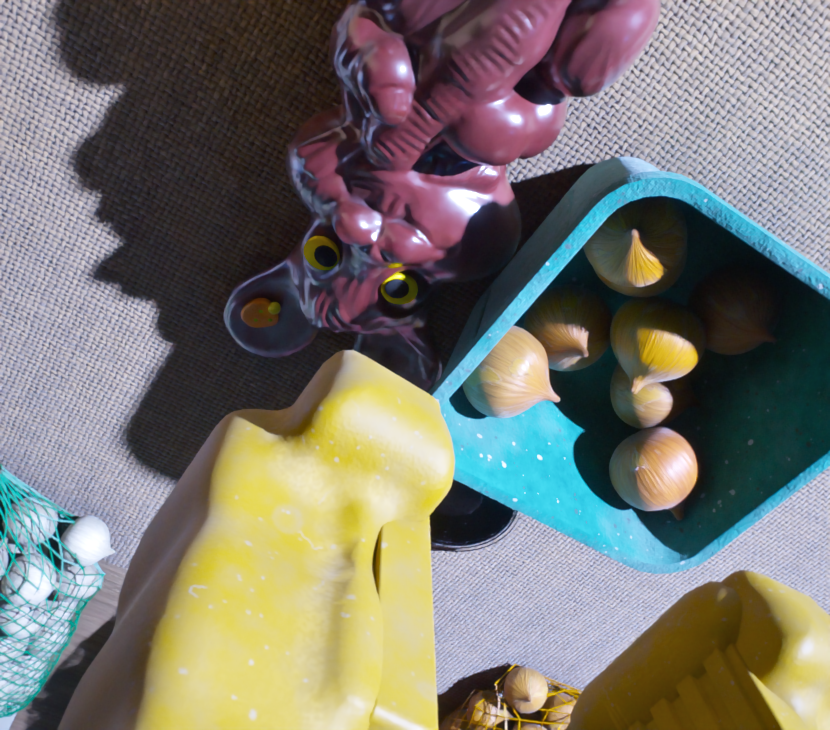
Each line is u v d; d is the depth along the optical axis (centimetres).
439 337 32.5
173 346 33.2
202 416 35.2
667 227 24.1
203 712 5.3
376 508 7.7
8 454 36.9
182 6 25.8
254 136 28.1
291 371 33.7
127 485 37.7
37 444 36.5
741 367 30.6
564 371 32.9
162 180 29.2
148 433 35.9
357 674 6.0
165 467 37.0
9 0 25.9
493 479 28.1
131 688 5.4
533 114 22.1
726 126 27.4
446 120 21.8
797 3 25.1
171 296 31.9
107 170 29.0
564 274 30.5
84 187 29.4
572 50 20.5
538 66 21.9
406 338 30.3
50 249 30.9
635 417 30.3
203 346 33.2
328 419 7.6
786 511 37.2
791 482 27.4
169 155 28.6
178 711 5.2
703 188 21.9
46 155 28.8
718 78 26.5
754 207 29.0
